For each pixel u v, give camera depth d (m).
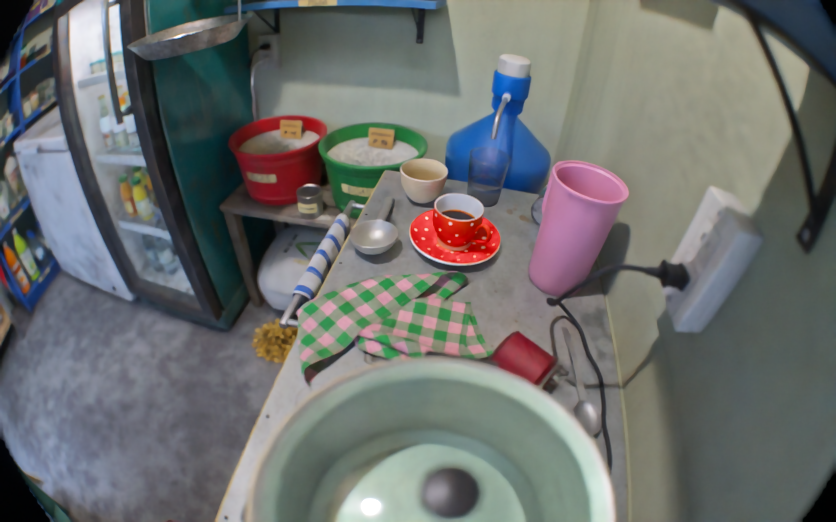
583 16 0.918
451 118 1.211
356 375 0.279
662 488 0.293
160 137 0.823
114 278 1.263
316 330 0.498
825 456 0.091
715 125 0.327
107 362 1.140
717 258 0.268
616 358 0.513
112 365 1.137
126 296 1.330
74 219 1.081
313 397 0.261
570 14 0.924
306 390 0.439
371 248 0.594
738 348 0.251
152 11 0.630
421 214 0.697
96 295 1.382
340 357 0.482
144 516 0.737
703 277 0.287
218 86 1.011
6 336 1.009
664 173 0.452
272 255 1.363
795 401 0.158
